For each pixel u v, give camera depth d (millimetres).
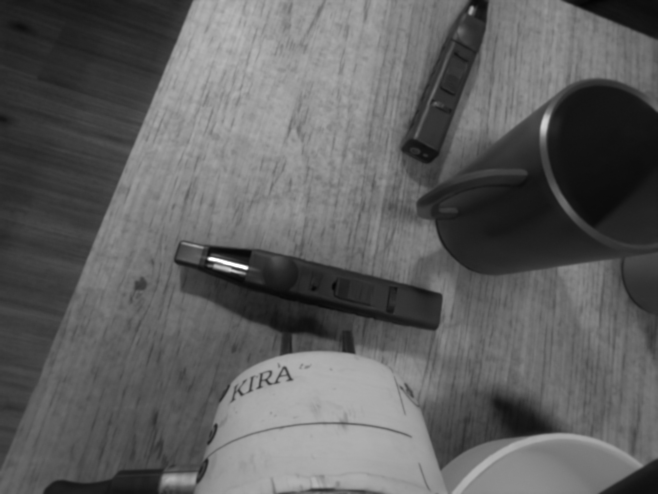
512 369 230
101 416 182
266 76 238
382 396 112
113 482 106
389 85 255
